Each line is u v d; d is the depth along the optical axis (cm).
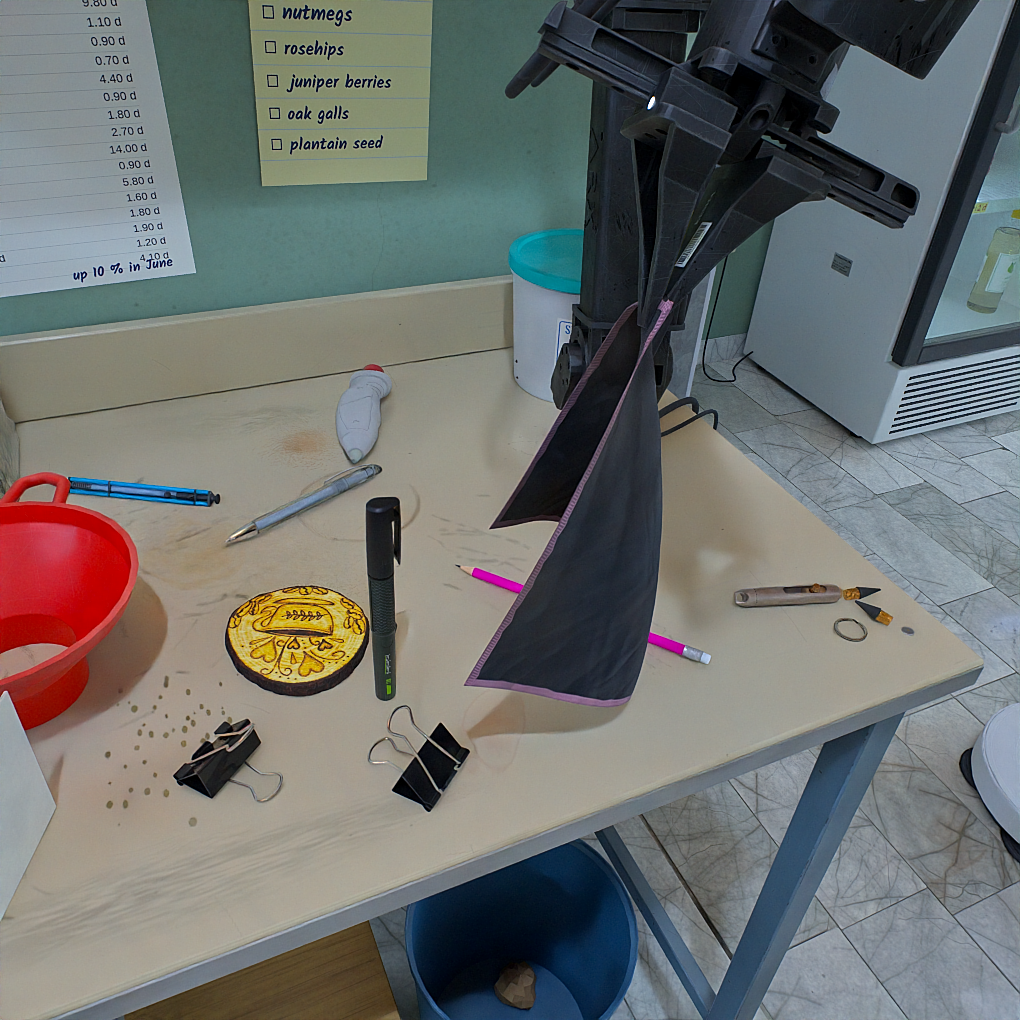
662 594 61.6
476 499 69.6
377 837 45.3
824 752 68.4
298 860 44.0
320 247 79.0
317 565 62.1
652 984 123.9
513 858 46.5
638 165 37.3
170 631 56.2
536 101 79.6
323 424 77.3
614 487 40.7
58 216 68.7
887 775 155.1
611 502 41.1
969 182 196.9
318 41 69.3
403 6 70.4
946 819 148.5
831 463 237.1
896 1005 123.4
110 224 70.6
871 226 224.1
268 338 79.6
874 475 233.5
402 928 128.4
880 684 55.8
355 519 66.6
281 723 50.8
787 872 76.4
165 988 40.0
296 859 44.1
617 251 60.7
